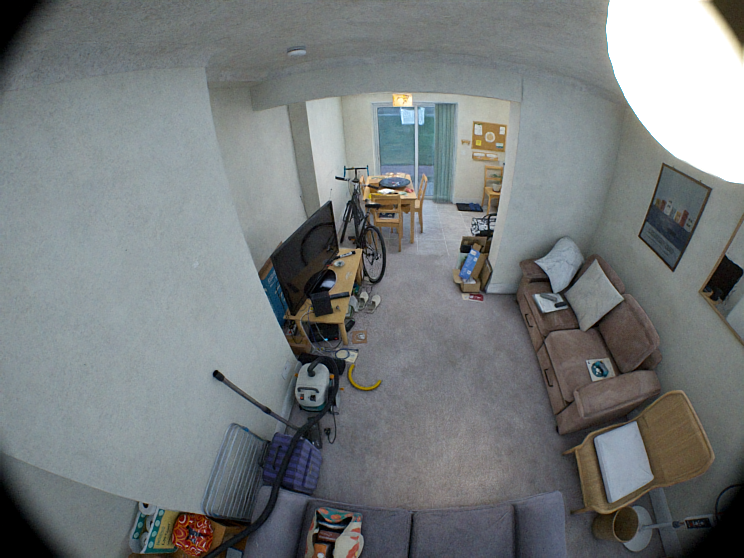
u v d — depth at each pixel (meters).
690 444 0.436
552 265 2.081
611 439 0.898
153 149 0.639
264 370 1.542
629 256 1.599
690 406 0.554
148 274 0.691
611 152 1.599
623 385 1.073
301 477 1.119
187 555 0.473
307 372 1.871
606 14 0.274
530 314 2.238
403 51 1.446
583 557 0.520
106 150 0.435
